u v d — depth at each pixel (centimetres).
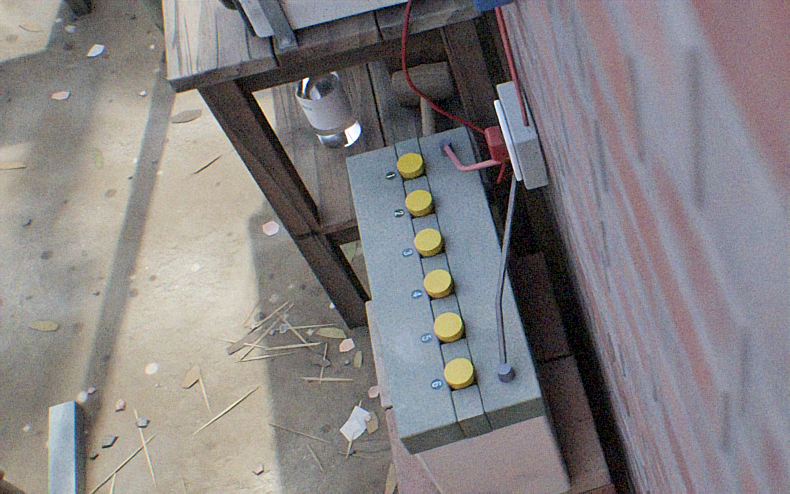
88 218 236.6
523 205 200.5
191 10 156.1
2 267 230.5
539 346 187.5
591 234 93.0
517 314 147.7
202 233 232.6
